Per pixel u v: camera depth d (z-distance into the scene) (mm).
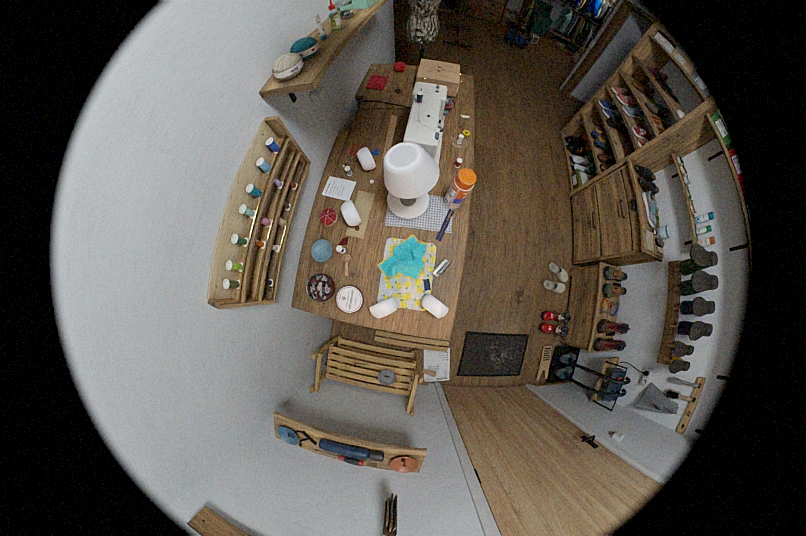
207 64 193
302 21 373
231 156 407
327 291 922
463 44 2009
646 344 755
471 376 1561
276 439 566
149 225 209
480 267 1683
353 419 902
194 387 312
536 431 800
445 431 889
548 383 1495
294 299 924
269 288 683
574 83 1697
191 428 245
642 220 788
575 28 1487
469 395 1369
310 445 576
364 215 970
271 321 757
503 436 808
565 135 1804
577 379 1422
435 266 938
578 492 233
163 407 182
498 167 1803
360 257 947
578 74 1501
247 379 571
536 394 1314
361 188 990
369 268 940
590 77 1445
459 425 954
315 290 922
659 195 764
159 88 116
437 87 740
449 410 1114
